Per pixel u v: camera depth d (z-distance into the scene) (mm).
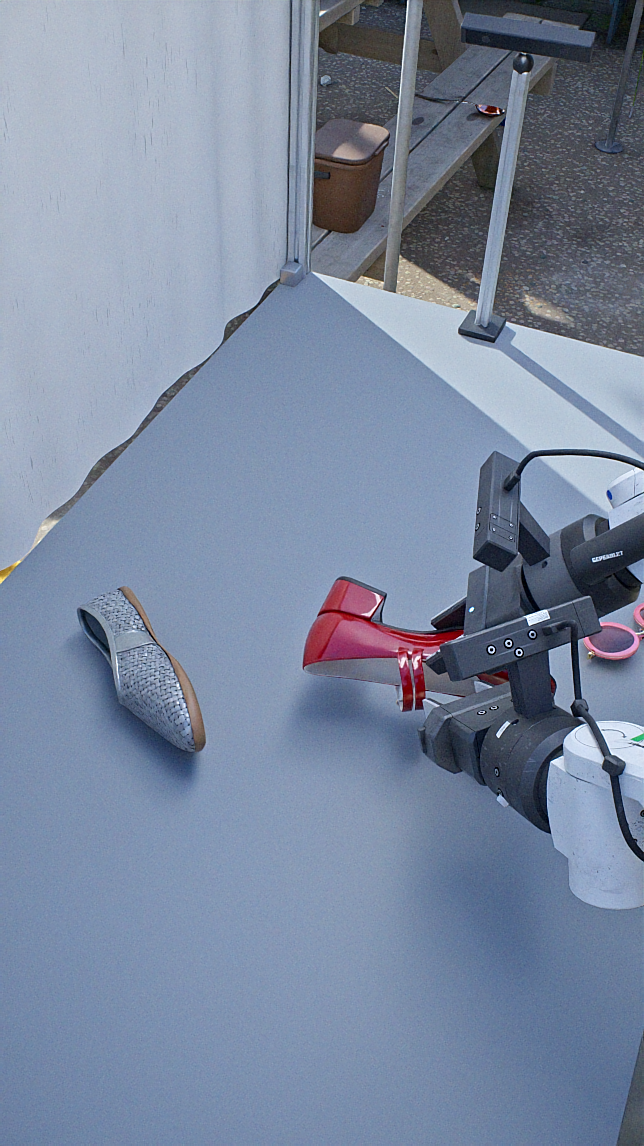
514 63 1481
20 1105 909
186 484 1469
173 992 982
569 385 1666
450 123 3017
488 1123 914
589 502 1477
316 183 2492
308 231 1813
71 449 1406
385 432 1566
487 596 1072
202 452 1518
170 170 1423
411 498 1468
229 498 1453
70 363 1354
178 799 1123
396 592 1344
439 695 1233
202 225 1531
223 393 1616
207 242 1561
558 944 1029
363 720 1204
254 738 1181
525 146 3980
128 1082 926
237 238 1673
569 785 802
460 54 3501
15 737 1169
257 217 1699
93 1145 890
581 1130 913
